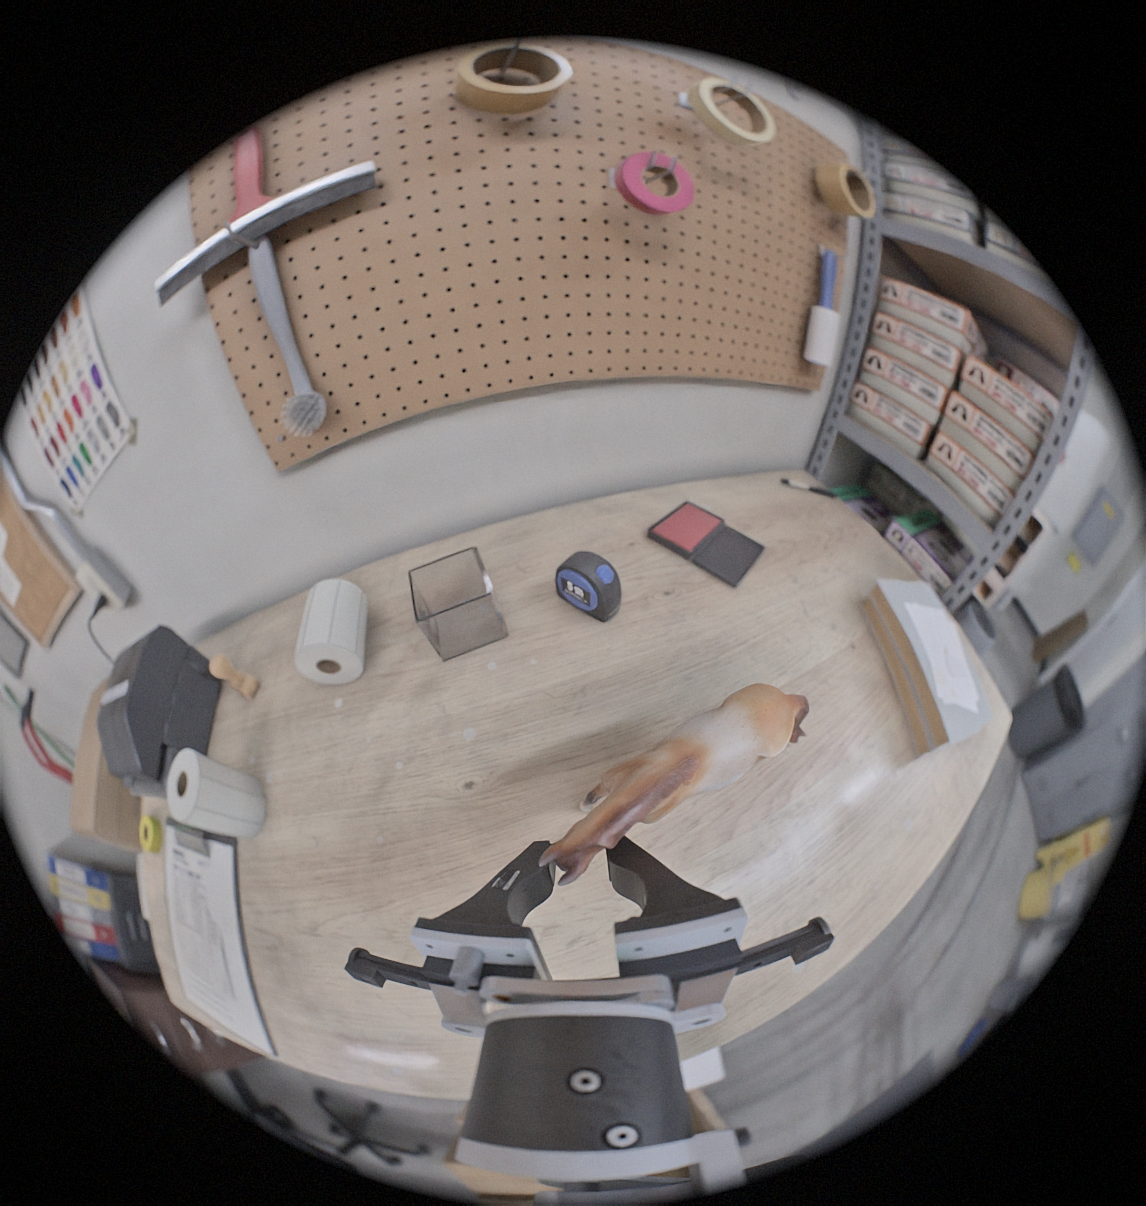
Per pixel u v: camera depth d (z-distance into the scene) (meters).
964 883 0.435
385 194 0.093
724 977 0.057
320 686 0.337
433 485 0.420
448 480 0.423
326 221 0.091
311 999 0.114
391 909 0.198
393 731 0.305
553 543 0.456
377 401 0.285
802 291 0.255
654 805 0.137
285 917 0.170
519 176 0.115
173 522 0.247
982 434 0.187
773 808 0.239
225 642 0.389
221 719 0.304
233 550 0.339
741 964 0.060
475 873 0.225
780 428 0.508
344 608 0.321
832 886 0.180
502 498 0.478
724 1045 0.389
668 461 0.515
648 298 0.270
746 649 0.340
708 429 0.480
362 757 0.287
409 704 0.323
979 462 0.216
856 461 0.643
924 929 0.409
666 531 0.440
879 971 0.385
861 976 0.408
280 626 0.400
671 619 0.370
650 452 0.491
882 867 0.174
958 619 0.972
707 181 0.120
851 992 0.375
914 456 0.350
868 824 0.206
